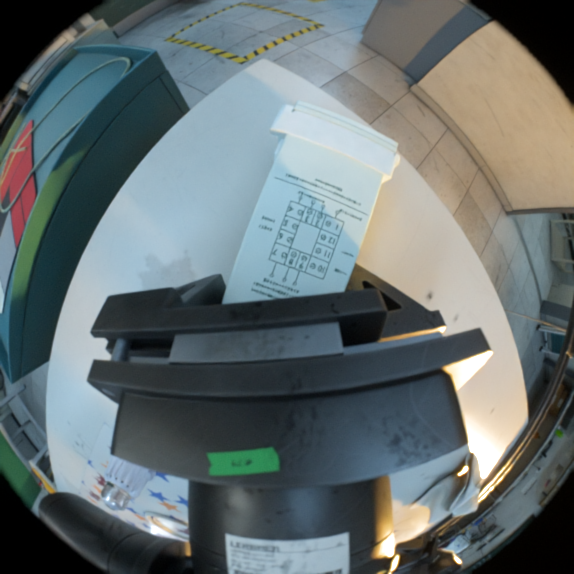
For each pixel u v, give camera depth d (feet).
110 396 0.166
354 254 0.303
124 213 0.413
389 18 1.425
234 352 0.168
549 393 0.598
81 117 0.388
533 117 0.908
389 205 0.446
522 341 3.681
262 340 0.173
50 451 0.501
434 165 2.989
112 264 0.425
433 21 0.869
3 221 0.373
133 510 0.560
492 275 3.324
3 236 0.386
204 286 0.293
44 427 3.248
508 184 2.620
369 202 0.294
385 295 0.291
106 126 0.416
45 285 0.567
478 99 1.731
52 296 0.646
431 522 0.463
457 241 0.466
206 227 0.431
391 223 0.451
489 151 2.488
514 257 3.328
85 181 0.507
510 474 2.917
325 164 0.283
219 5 2.040
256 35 2.429
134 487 0.375
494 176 2.833
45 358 0.732
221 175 0.418
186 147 0.404
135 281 0.434
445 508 0.452
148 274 0.435
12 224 0.391
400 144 2.919
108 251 0.420
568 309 2.422
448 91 2.124
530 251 3.360
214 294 0.327
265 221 0.291
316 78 2.688
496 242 3.244
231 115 0.399
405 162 0.434
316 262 0.302
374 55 2.605
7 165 0.310
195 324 0.180
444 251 0.467
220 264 0.442
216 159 0.413
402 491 0.595
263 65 0.380
